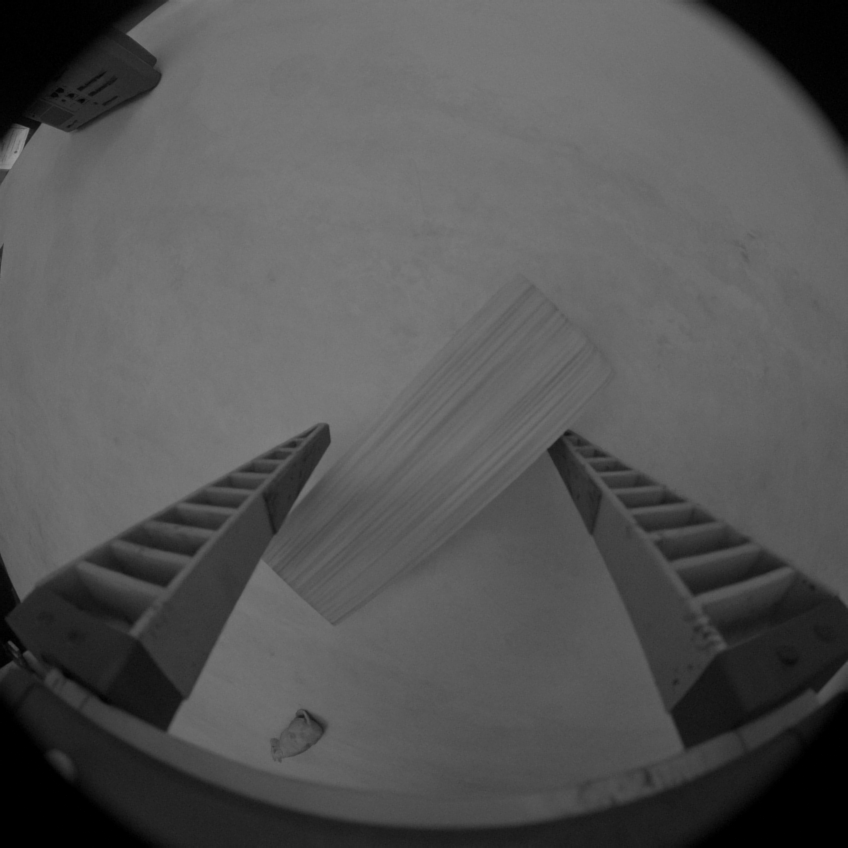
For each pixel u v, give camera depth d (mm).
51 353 239
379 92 163
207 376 206
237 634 238
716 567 55
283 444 126
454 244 173
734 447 163
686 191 145
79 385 233
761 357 152
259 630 232
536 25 137
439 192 170
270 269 190
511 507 188
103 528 252
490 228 169
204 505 83
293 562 133
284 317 192
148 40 173
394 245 178
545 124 153
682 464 170
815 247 129
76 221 214
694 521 74
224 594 68
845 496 146
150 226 199
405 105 163
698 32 109
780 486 159
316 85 167
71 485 256
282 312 192
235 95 175
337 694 231
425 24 148
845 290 127
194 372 207
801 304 139
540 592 193
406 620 209
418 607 206
